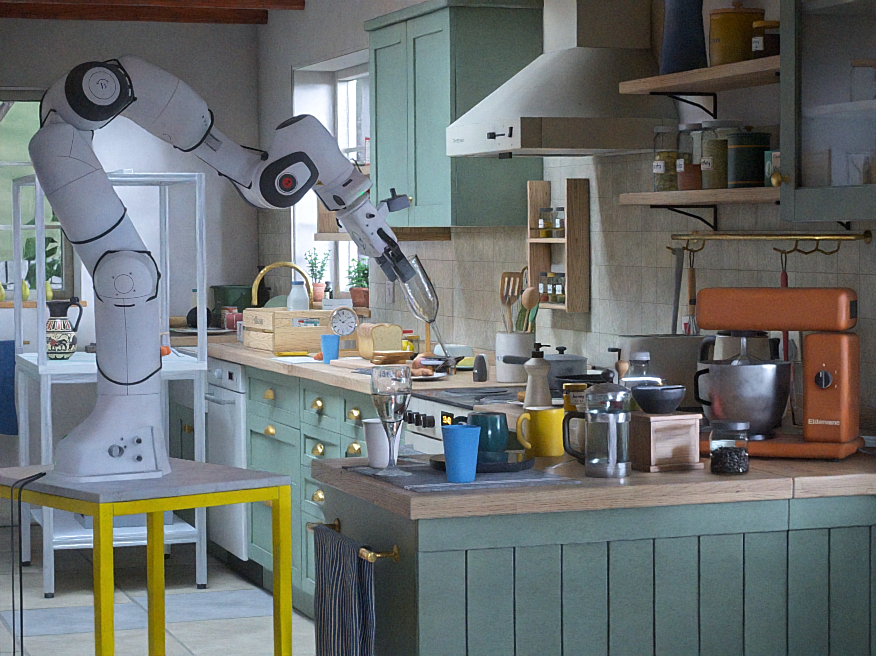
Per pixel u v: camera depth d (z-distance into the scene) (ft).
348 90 31.306
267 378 25.188
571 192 20.413
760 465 13.226
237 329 28.358
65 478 11.578
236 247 33.216
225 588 26.380
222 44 33.003
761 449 13.527
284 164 12.351
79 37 32.277
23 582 26.952
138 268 11.556
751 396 13.611
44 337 25.577
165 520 26.718
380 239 12.599
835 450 13.340
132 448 11.752
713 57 16.457
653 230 19.088
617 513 12.273
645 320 19.297
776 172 14.500
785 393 13.741
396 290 26.454
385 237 12.589
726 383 13.643
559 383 18.788
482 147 18.935
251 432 26.113
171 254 32.881
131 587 26.510
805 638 12.730
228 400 26.567
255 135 33.236
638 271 19.421
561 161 21.147
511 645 12.109
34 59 32.071
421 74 22.179
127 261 11.555
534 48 21.520
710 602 12.512
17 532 31.481
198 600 25.542
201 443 26.255
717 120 16.736
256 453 25.905
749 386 13.604
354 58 29.165
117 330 11.710
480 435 13.680
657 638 12.408
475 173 21.368
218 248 33.122
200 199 26.103
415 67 22.361
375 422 13.010
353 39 28.143
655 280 19.070
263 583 26.422
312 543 23.510
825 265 16.116
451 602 11.978
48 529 25.747
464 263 23.991
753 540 12.588
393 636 12.363
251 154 12.723
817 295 13.494
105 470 11.678
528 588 12.128
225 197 33.125
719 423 12.689
